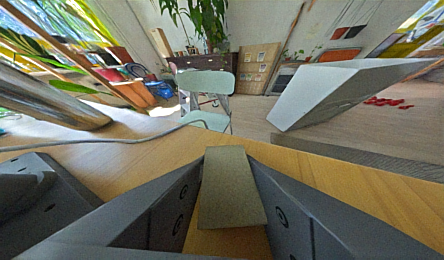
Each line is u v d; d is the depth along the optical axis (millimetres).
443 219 59
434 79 1983
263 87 1798
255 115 1301
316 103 623
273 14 1032
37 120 203
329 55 1135
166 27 1494
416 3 750
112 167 101
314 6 910
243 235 58
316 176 83
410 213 62
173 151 114
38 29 479
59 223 61
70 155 118
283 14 1010
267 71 1478
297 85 700
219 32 1141
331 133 947
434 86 1781
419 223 58
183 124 151
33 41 888
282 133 986
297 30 1070
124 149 121
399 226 58
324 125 1052
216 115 617
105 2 1225
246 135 992
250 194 58
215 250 54
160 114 1480
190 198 55
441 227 57
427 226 57
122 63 1496
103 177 93
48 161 105
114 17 1328
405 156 713
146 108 1696
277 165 93
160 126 159
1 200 62
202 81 467
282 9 986
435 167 635
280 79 1523
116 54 1371
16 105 100
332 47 1081
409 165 654
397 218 61
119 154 115
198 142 124
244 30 1219
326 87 549
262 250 54
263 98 1770
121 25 1410
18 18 436
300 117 762
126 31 1475
